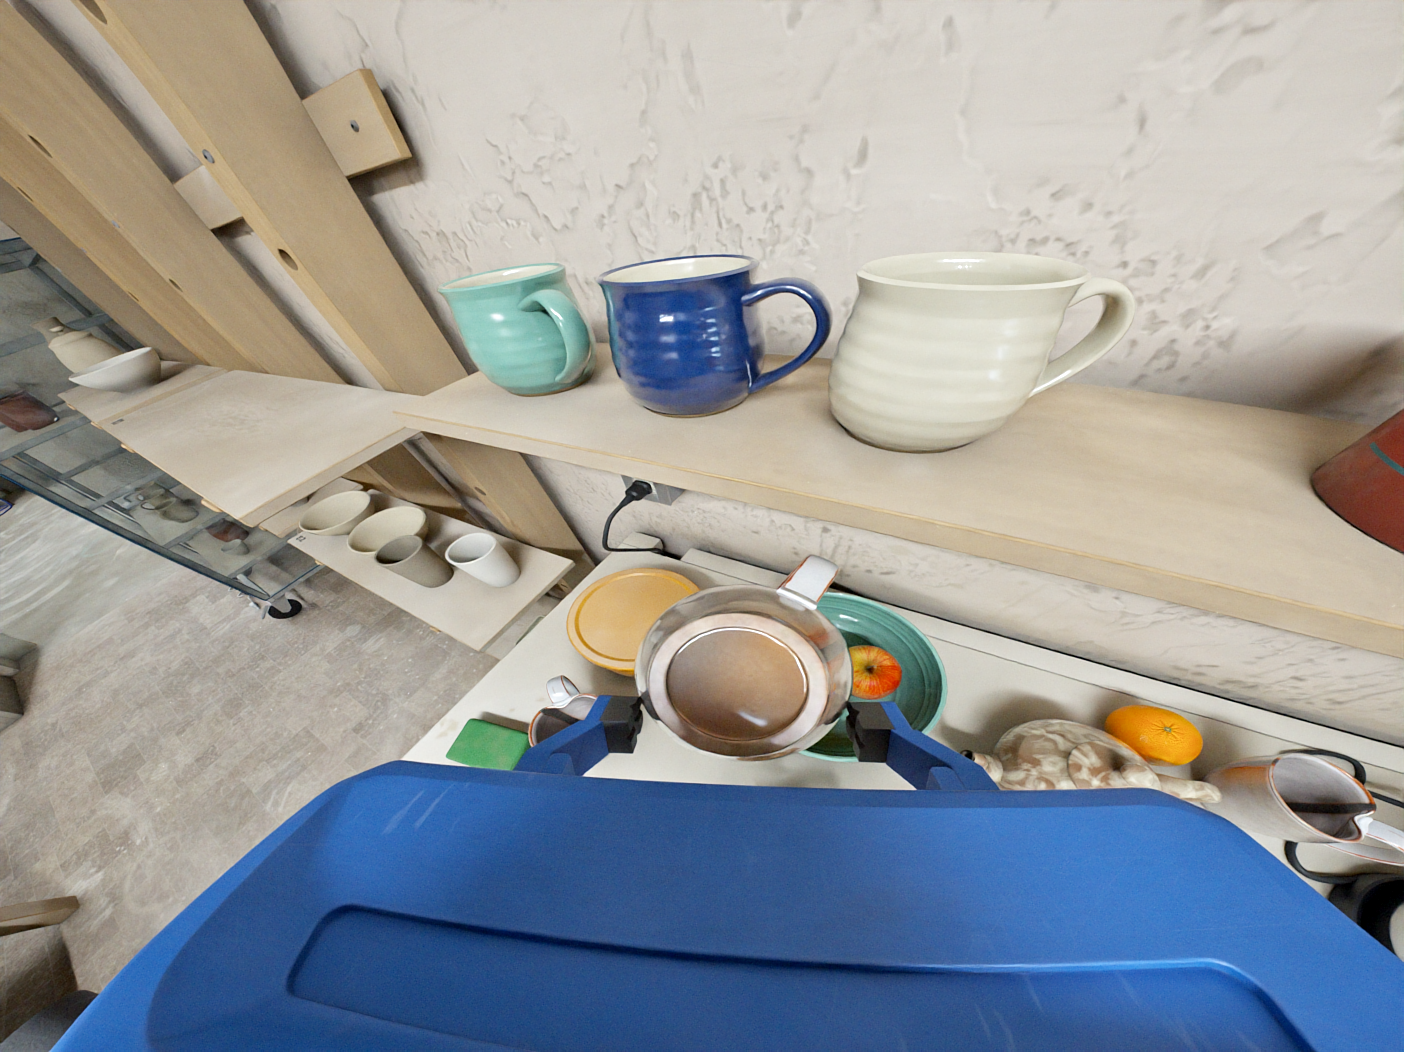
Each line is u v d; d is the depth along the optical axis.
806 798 0.086
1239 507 0.156
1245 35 0.122
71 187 0.504
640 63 0.210
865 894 0.064
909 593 0.557
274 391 0.547
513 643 1.040
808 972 0.054
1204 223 0.172
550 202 0.310
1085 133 0.165
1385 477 0.130
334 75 0.277
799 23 0.171
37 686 1.559
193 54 0.225
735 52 0.191
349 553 0.820
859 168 0.216
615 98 0.231
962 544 0.172
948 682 0.482
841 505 0.185
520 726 0.494
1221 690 0.435
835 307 0.291
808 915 0.061
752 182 0.244
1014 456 0.196
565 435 0.257
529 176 0.297
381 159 0.307
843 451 0.213
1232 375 0.216
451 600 0.696
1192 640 0.396
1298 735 0.381
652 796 0.088
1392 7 0.109
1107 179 0.176
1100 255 0.202
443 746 0.482
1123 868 0.063
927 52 0.164
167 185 0.443
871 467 0.200
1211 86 0.135
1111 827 0.071
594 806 0.085
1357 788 0.275
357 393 0.487
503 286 0.232
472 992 0.051
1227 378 0.218
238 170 0.278
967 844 0.072
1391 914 0.252
